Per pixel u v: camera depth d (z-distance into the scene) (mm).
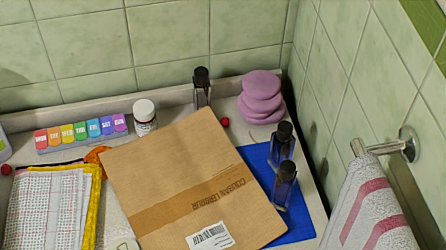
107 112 1150
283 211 1038
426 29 630
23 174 1047
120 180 1066
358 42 818
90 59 1053
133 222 1019
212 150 1101
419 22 642
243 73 1184
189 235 1003
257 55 1148
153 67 1108
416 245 616
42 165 1076
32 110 1111
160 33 1039
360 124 863
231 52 1123
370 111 818
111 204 1046
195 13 1019
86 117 1147
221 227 1011
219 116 1168
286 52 1160
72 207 1010
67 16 960
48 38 990
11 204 1016
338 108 945
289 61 1182
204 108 1127
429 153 670
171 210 1032
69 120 1143
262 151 1115
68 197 1022
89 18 974
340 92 923
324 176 1082
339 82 920
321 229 1020
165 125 1153
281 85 1245
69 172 1050
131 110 1161
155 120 1104
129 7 974
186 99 1172
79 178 1041
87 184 1039
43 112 1108
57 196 1023
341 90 917
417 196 719
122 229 1017
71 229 984
